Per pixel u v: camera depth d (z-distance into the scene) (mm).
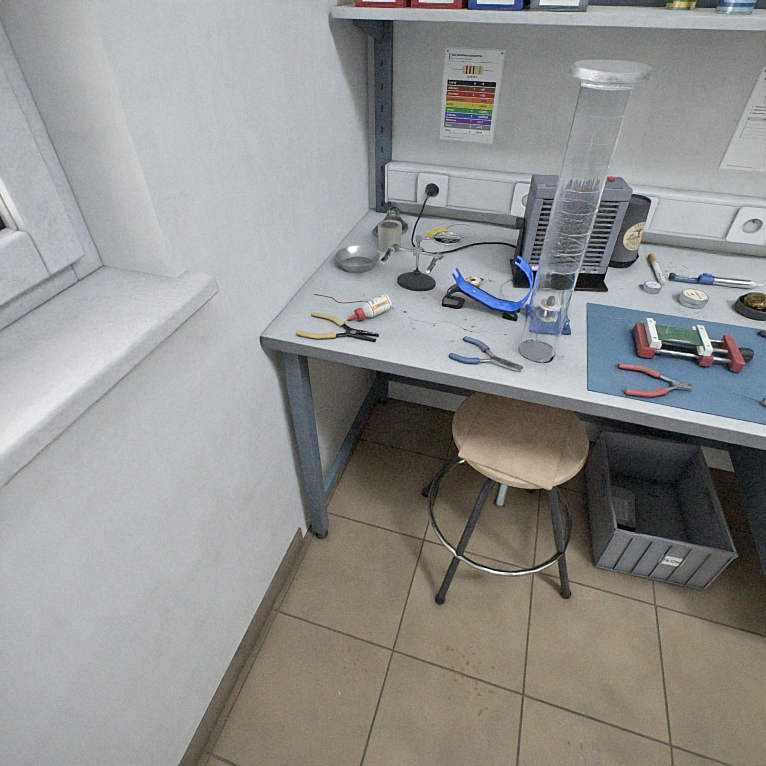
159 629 838
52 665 622
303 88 943
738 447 1447
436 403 1908
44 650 605
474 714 1139
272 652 1240
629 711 1143
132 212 648
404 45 1180
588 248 1057
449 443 1778
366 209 1442
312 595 1352
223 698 1134
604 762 1071
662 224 1201
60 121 593
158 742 909
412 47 1178
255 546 1156
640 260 1210
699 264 1195
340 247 1263
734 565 1420
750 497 1331
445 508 1567
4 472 453
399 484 1639
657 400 821
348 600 1341
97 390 540
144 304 646
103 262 726
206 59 671
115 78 540
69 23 513
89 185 642
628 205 1092
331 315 1005
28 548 553
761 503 1274
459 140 1275
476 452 1093
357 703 1155
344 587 1369
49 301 651
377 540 1480
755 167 1119
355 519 1536
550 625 1291
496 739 1102
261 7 766
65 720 664
